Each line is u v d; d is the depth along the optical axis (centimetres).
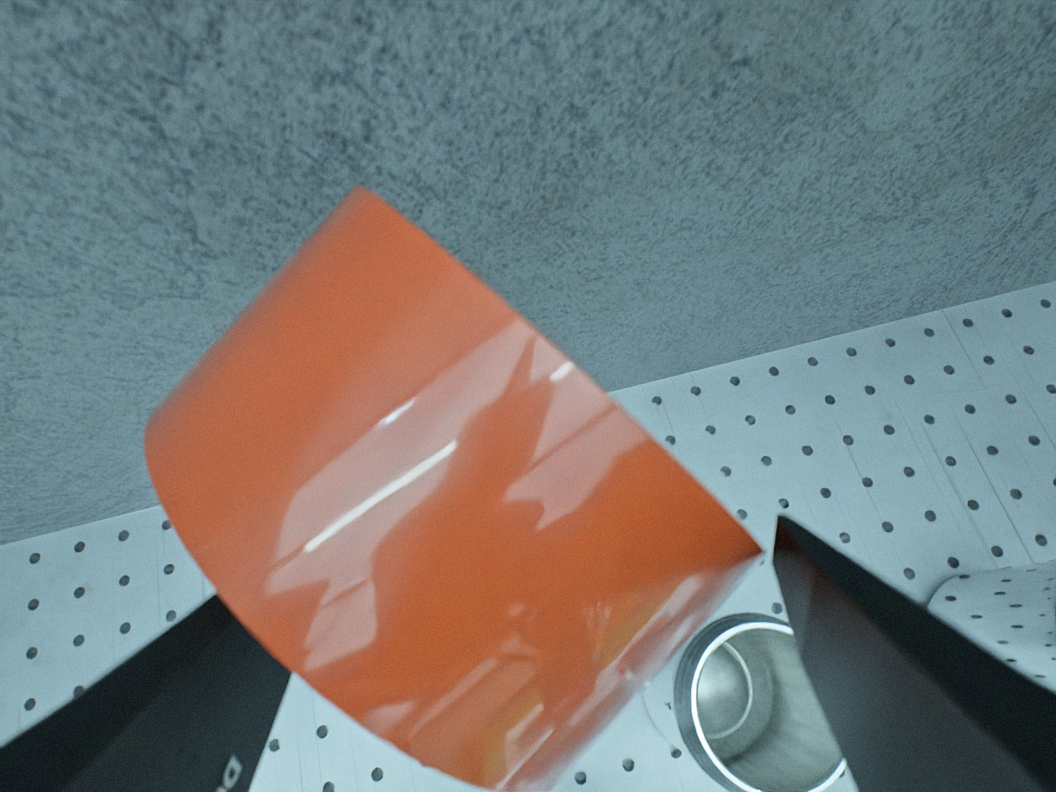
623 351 34.9
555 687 8.6
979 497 37.5
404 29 14.4
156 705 7.3
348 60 14.7
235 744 8.7
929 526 37.0
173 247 19.0
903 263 33.3
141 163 16.0
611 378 38.4
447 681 8.1
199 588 37.5
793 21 16.9
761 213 25.3
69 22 12.6
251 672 9.1
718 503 8.6
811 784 23.2
